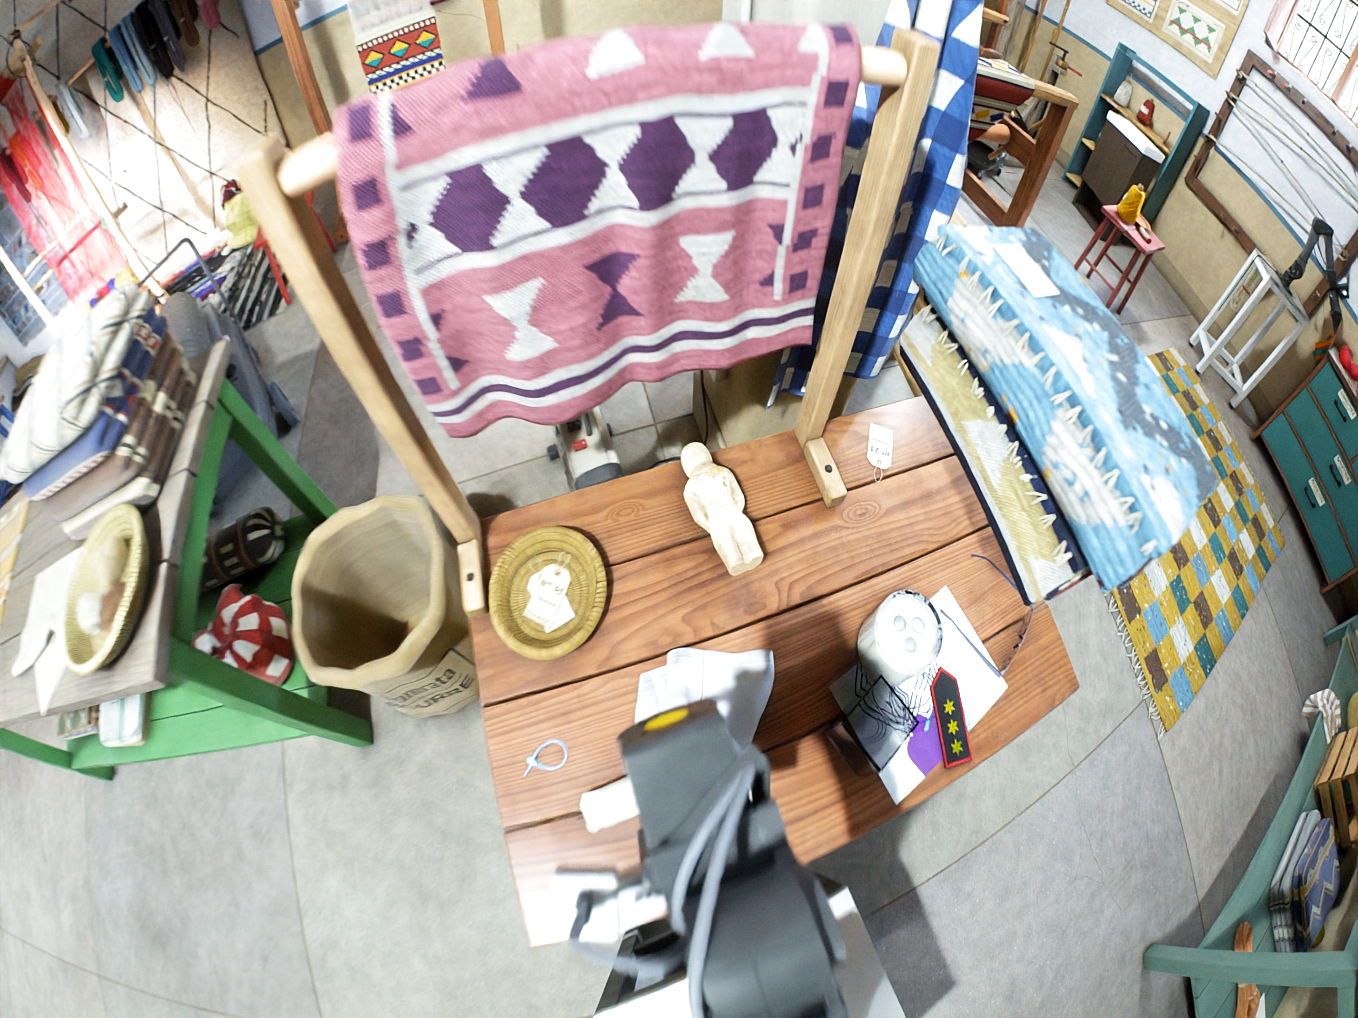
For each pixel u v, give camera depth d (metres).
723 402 1.180
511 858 0.532
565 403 0.514
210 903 0.761
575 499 0.759
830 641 0.666
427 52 1.719
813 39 0.296
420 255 0.342
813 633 0.671
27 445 0.298
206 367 0.648
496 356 0.454
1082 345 0.387
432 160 0.288
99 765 0.700
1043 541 0.409
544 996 0.810
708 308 0.493
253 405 1.228
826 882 0.610
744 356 0.563
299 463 1.407
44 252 1.091
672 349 0.531
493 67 0.260
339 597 0.917
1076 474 0.355
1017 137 1.618
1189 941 0.690
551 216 0.356
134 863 0.735
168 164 1.640
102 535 0.448
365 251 0.311
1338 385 0.942
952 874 0.922
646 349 0.516
